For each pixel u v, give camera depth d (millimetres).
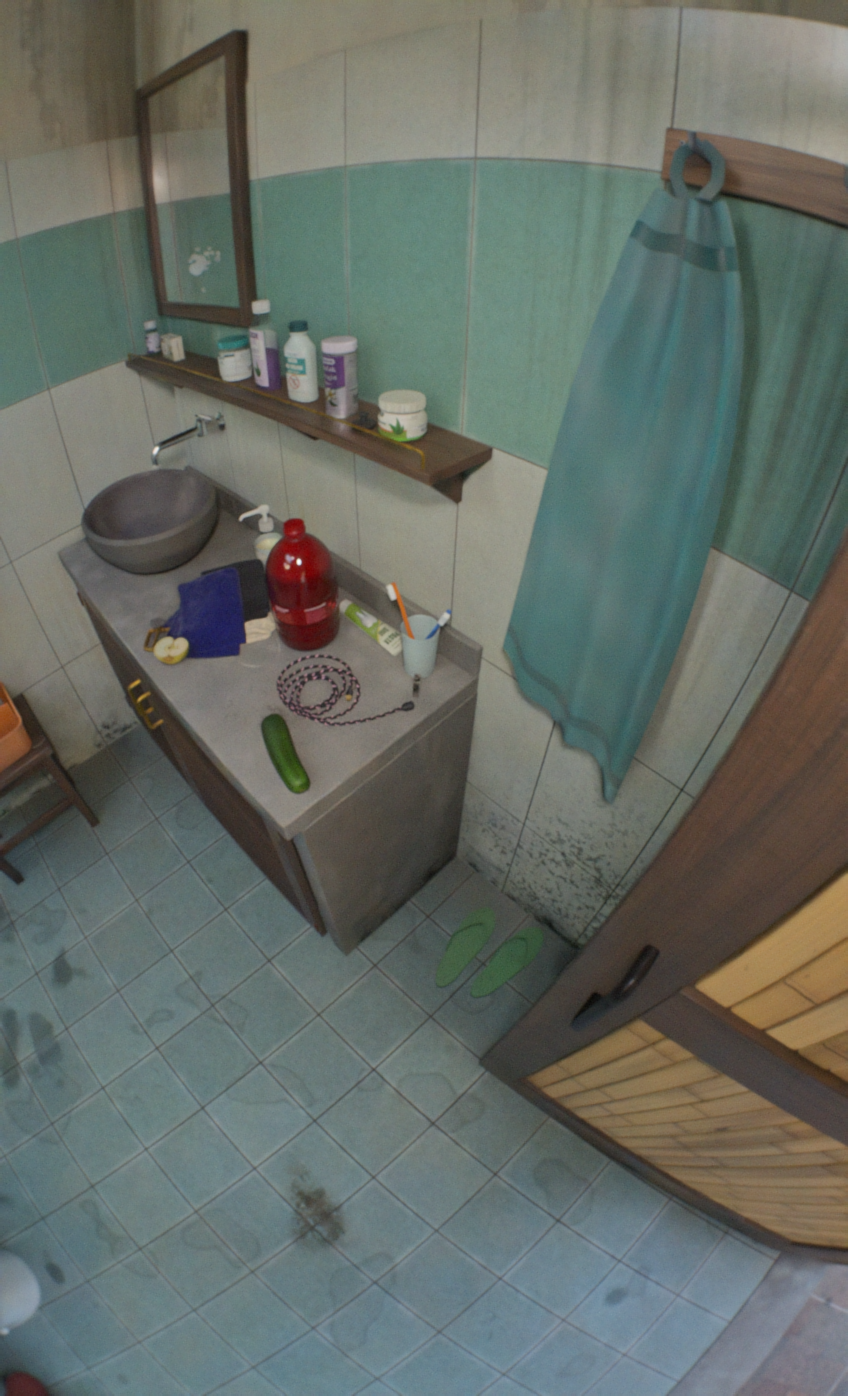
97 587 1256
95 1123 996
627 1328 671
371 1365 625
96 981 1276
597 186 458
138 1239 795
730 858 293
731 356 437
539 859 1293
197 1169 961
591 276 533
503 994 1337
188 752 1240
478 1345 671
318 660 1096
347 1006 1306
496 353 683
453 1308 748
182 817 1674
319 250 774
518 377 683
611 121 397
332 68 529
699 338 465
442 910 1506
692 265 409
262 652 1108
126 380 1270
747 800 265
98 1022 1195
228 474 1405
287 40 532
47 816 1454
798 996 321
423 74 472
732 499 570
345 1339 676
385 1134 1073
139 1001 1256
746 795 264
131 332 1201
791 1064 349
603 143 420
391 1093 1148
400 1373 611
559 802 1116
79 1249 734
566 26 339
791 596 573
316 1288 773
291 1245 850
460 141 515
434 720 1040
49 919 1382
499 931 1463
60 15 509
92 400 1229
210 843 1618
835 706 205
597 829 1071
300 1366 607
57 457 1239
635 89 356
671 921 364
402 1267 827
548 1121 1094
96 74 684
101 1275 696
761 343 451
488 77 433
